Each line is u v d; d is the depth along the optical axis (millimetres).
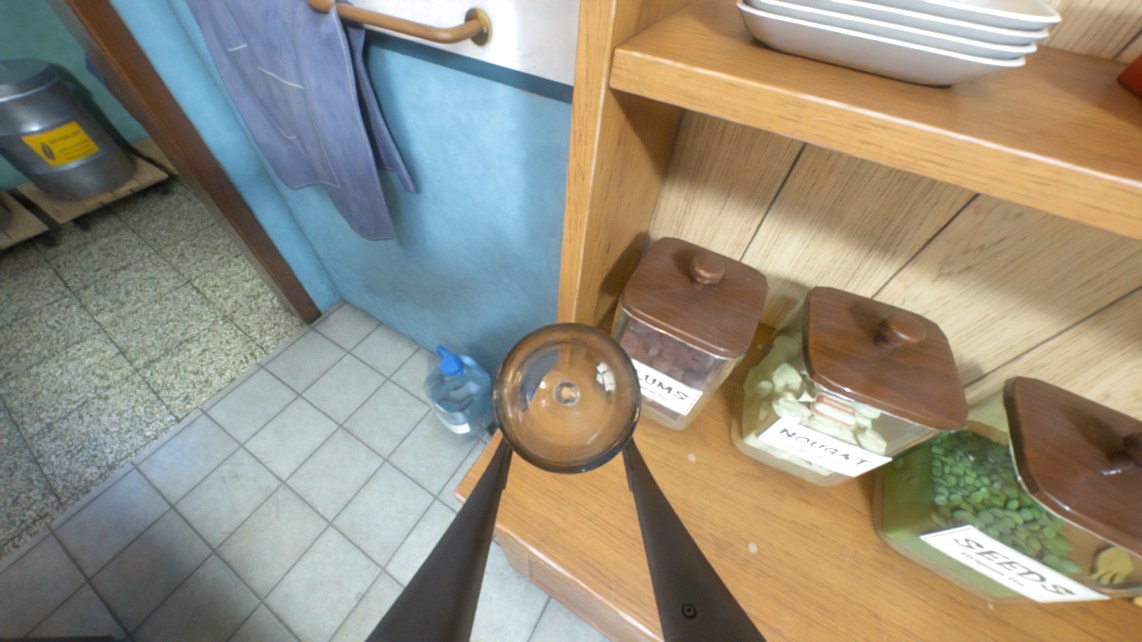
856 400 283
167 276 1561
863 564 344
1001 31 150
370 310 1440
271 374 1303
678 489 379
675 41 207
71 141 1557
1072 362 361
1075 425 268
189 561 956
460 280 921
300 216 1188
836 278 429
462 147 623
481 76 516
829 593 329
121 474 1076
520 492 370
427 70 556
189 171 953
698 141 410
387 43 562
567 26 418
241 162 1032
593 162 242
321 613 906
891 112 160
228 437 1159
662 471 389
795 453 359
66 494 1035
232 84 708
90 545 964
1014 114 167
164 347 1348
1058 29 244
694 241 495
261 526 1015
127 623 873
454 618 91
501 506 361
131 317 1422
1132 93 197
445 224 796
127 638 856
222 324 1423
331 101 564
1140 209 137
